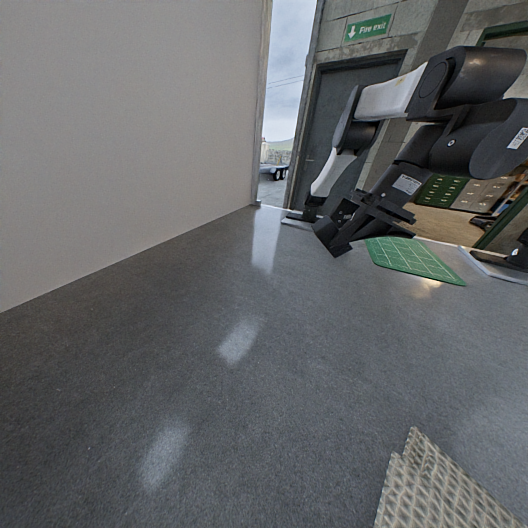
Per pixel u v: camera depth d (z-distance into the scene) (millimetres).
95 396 205
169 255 477
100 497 147
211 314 316
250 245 554
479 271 499
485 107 172
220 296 356
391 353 272
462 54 183
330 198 2744
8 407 193
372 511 149
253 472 164
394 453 177
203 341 271
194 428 187
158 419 191
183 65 429
